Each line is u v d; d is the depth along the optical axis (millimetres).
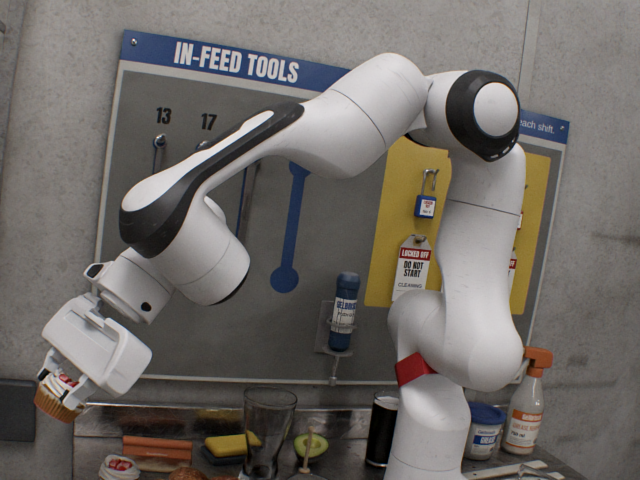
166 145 1088
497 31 1288
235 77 1108
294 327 1228
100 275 805
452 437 890
